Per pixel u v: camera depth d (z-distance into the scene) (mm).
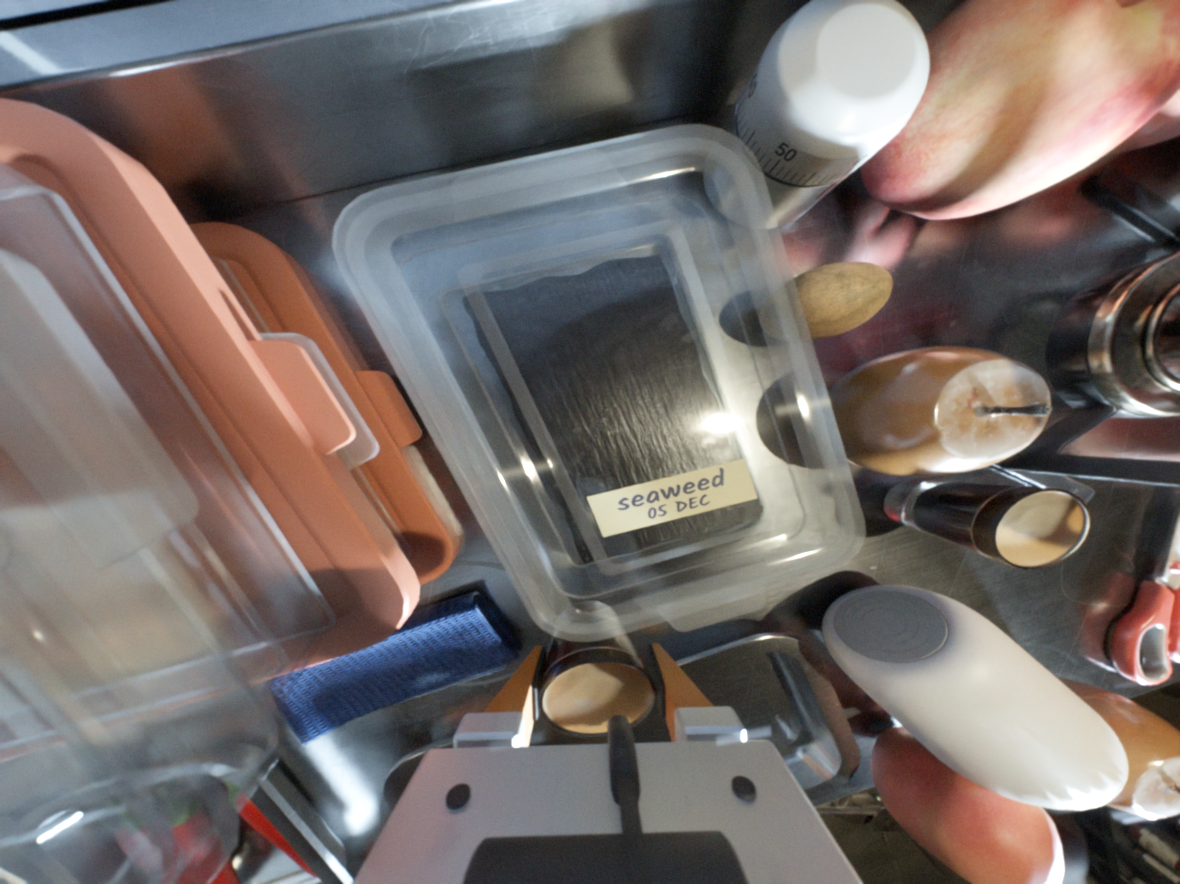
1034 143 127
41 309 100
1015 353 208
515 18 111
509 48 119
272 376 112
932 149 136
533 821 84
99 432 107
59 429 106
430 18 105
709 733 113
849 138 124
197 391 109
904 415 140
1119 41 108
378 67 114
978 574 232
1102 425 223
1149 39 107
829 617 205
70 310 102
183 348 106
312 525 118
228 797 186
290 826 183
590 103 148
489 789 92
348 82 116
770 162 138
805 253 185
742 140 139
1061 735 150
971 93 121
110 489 110
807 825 82
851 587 224
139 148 119
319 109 122
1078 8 106
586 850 70
